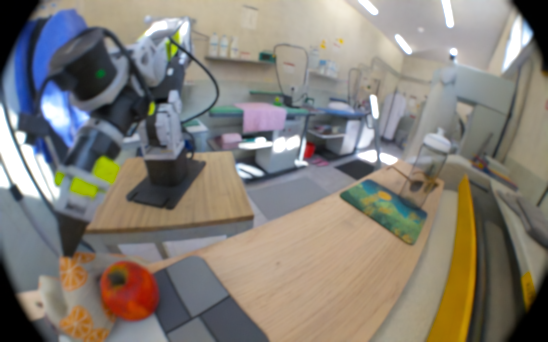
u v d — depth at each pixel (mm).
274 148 2189
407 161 714
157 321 129
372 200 394
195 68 1655
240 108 1734
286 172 2352
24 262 222
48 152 443
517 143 503
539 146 275
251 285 199
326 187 2306
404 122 4914
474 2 797
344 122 3001
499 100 707
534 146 317
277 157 2290
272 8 1743
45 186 491
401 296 203
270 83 2294
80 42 78
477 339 81
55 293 71
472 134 977
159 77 214
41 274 292
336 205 373
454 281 156
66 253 94
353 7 2358
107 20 872
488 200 410
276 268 227
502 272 190
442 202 458
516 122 526
